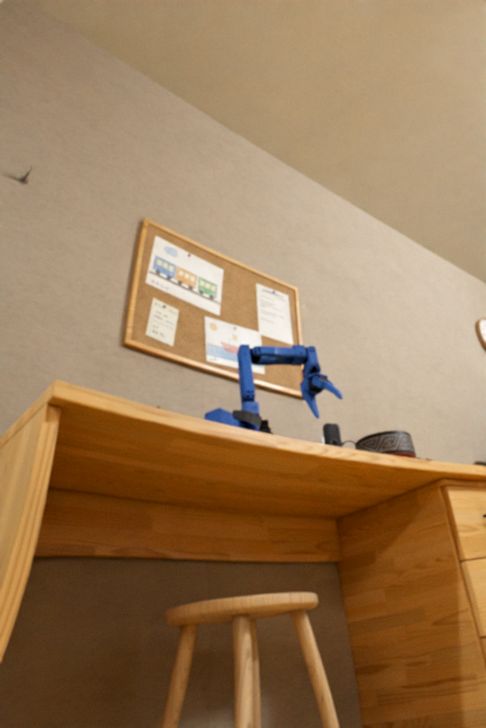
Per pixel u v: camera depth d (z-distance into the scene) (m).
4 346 0.998
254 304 1.789
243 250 1.919
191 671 0.909
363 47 2.158
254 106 2.222
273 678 1.023
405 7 2.072
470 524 1.304
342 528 1.444
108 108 1.697
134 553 0.951
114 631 0.852
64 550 0.848
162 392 1.301
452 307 3.058
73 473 0.859
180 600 0.985
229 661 0.977
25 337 1.053
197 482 1.004
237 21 1.923
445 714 1.007
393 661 1.143
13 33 1.462
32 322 1.088
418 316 2.690
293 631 1.142
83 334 1.194
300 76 2.178
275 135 2.361
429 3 2.085
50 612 0.796
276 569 1.232
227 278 1.751
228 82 2.102
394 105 2.413
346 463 1.077
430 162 2.726
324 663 1.142
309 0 1.945
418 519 1.318
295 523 1.350
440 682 1.052
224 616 0.778
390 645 1.171
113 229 1.462
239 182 2.124
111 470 0.878
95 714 0.768
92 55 1.751
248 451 0.918
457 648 1.075
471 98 2.492
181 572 1.029
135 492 0.994
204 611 0.747
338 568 1.382
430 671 1.079
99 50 1.797
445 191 2.909
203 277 1.660
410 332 2.540
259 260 1.962
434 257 3.254
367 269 2.559
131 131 1.743
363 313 2.320
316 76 2.199
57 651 0.775
